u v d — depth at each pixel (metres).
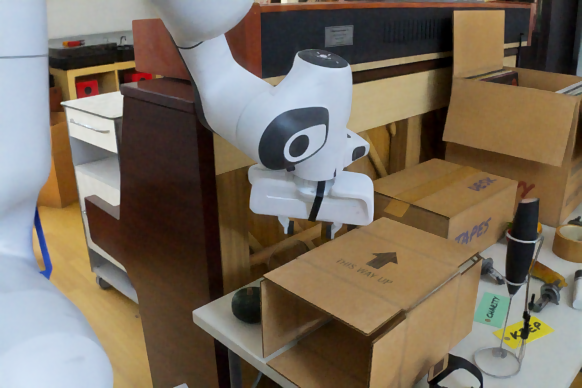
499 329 0.853
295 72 0.655
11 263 0.343
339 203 0.810
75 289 2.343
